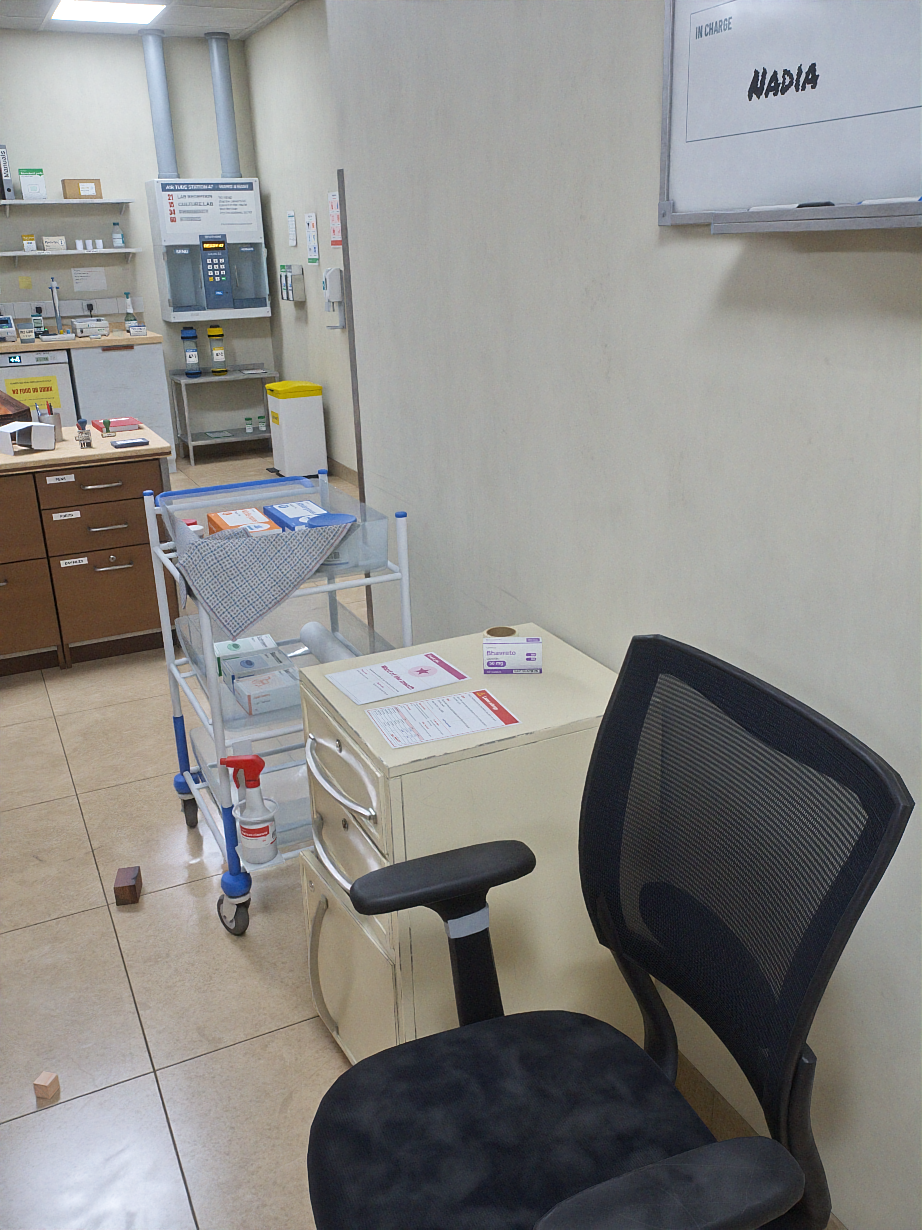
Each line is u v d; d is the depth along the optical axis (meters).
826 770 1.108
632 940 1.419
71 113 6.934
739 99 1.338
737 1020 1.206
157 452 3.841
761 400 1.411
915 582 1.231
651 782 1.348
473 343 2.143
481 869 1.446
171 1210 1.738
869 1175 1.488
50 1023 2.163
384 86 2.319
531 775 1.649
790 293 1.332
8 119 6.799
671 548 1.651
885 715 1.309
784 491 1.401
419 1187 1.227
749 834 1.195
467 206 2.067
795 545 1.400
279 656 2.538
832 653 1.372
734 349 1.442
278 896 2.547
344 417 6.702
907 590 1.244
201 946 2.378
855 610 1.323
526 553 2.091
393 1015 1.701
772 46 1.274
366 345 2.684
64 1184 1.795
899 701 1.284
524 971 1.759
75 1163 1.834
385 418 2.652
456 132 2.056
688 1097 1.875
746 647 1.527
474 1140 1.287
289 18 6.357
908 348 1.185
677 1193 0.954
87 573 3.885
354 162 2.548
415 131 2.218
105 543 3.881
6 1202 1.767
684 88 1.426
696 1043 1.835
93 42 6.876
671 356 1.569
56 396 6.821
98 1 5.972
